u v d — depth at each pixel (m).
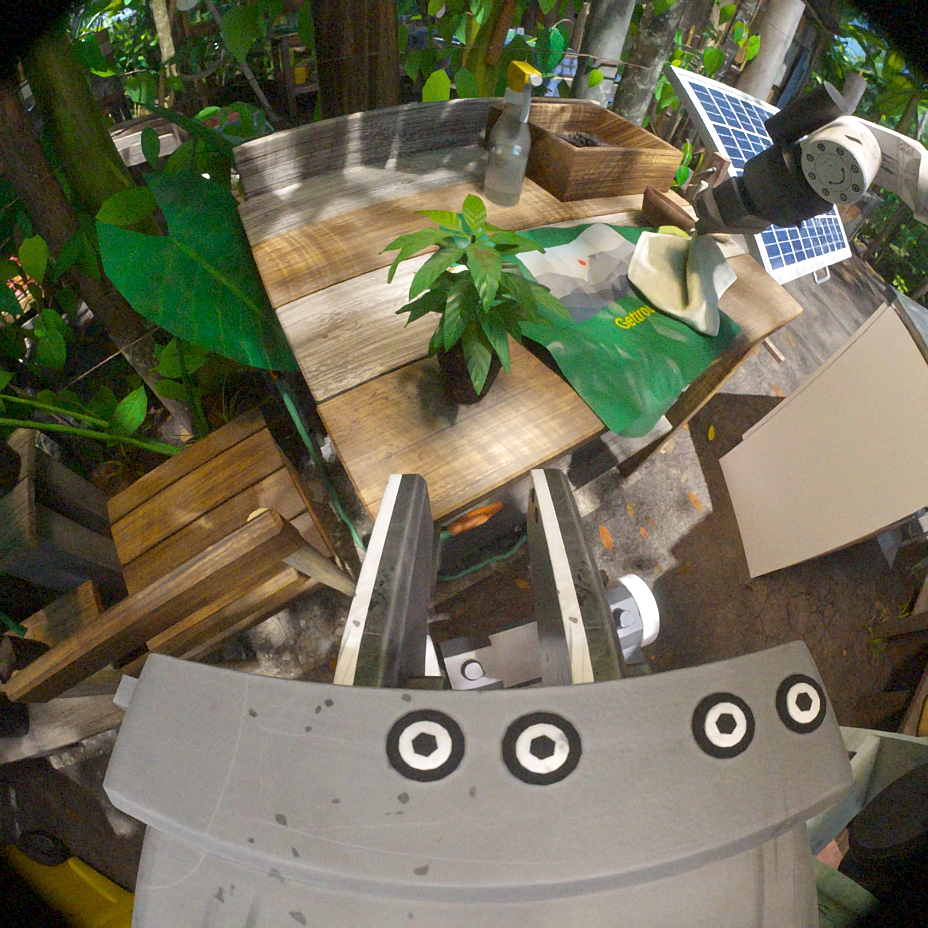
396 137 0.566
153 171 2.116
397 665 0.057
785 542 0.973
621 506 1.198
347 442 0.356
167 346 0.813
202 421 1.061
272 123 2.420
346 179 0.558
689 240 0.478
